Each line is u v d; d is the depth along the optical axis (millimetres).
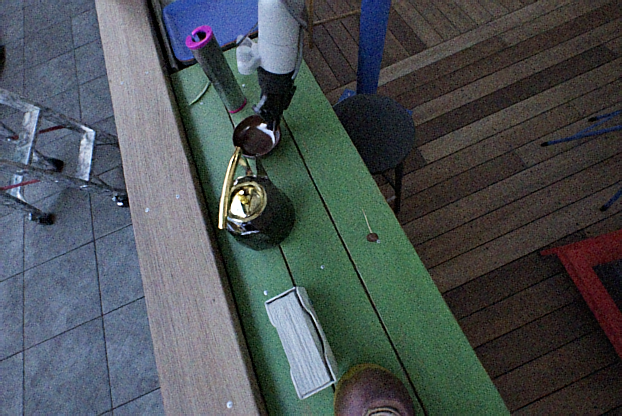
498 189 1487
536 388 1169
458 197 1500
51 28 2545
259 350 491
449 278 1363
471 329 1274
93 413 1357
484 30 1882
